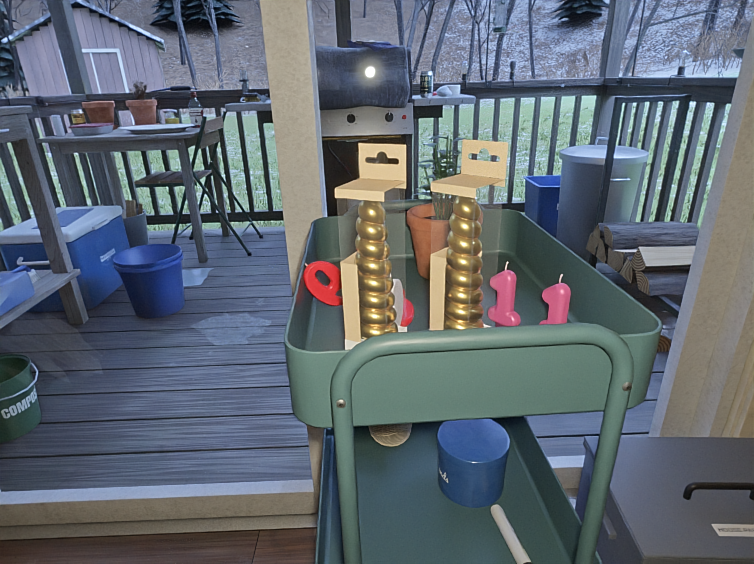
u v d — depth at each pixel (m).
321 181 0.853
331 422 0.389
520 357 0.375
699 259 0.976
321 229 0.722
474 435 0.684
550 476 0.645
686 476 0.867
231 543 1.093
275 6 0.725
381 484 0.717
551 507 0.647
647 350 0.381
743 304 0.955
